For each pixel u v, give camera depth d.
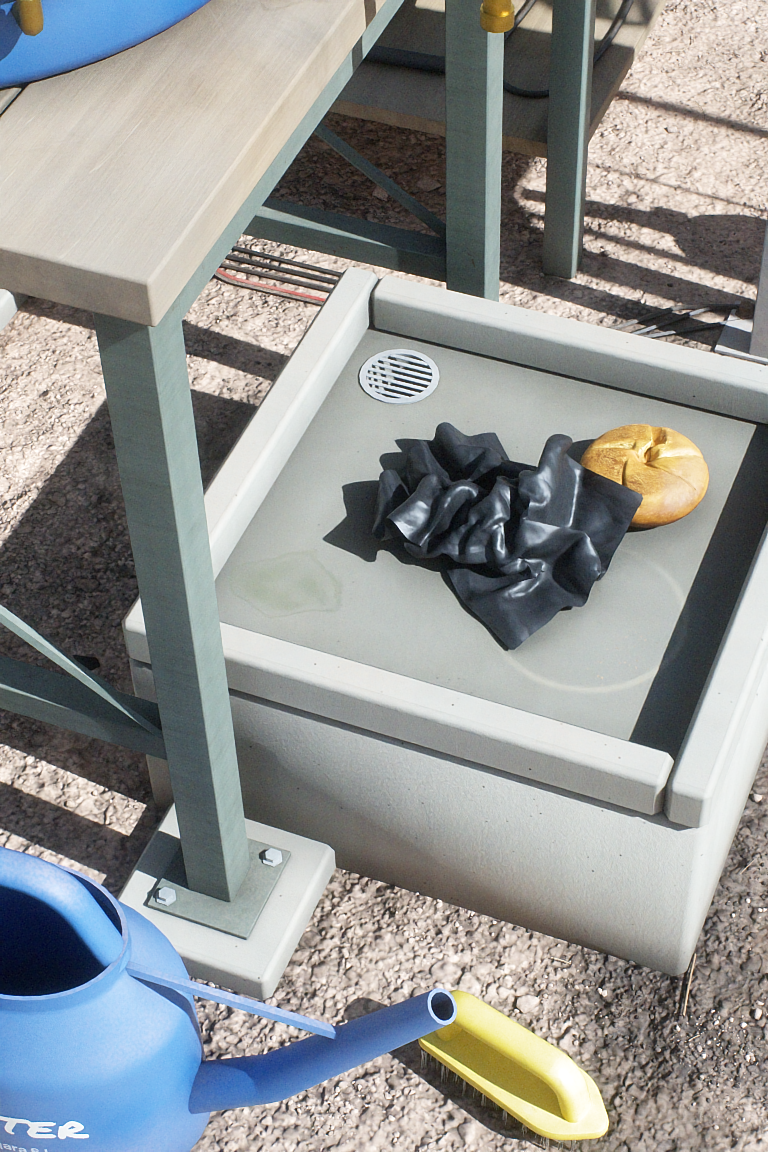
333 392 1.897
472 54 1.789
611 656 1.682
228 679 1.658
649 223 2.362
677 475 1.756
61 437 2.156
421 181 2.419
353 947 1.742
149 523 1.410
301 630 1.709
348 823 1.739
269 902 1.738
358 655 1.690
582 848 1.637
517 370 1.910
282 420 1.812
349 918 1.761
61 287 1.263
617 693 1.657
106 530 2.067
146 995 1.491
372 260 2.007
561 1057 1.577
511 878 1.705
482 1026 1.596
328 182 2.427
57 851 1.814
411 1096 1.650
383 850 1.748
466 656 1.686
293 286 2.306
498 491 1.717
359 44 1.489
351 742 1.655
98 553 2.047
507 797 1.627
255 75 1.367
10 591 2.016
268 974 1.696
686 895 1.629
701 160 2.436
